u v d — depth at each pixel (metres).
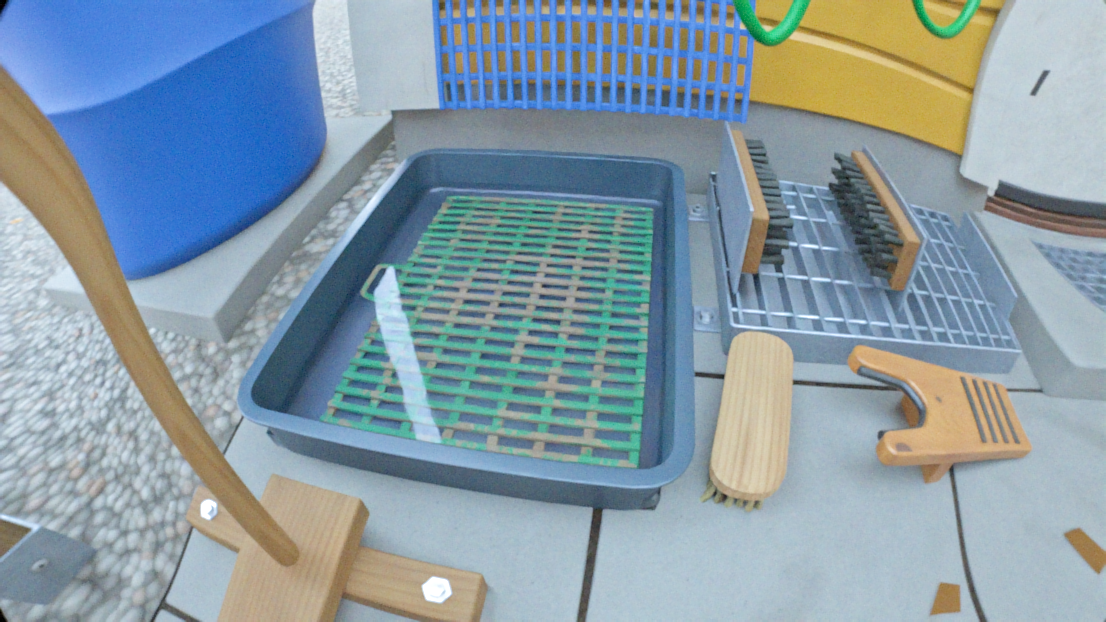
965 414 0.419
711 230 0.729
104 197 0.495
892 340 0.512
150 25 0.404
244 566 0.320
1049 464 0.395
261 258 0.649
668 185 0.749
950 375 0.462
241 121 0.598
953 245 0.663
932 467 0.409
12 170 0.118
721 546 0.402
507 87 0.693
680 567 0.391
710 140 0.763
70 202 0.135
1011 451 0.393
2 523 0.281
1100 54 0.514
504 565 0.397
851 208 0.643
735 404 0.459
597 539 0.416
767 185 0.583
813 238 0.668
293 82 0.675
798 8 0.458
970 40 0.516
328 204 0.809
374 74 0.734
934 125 0.637
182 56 0.456
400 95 0.754
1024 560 0.324
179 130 0.517
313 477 0.453
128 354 0.183
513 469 0.385
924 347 0.509
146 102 0.454
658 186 0.768
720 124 0.744
